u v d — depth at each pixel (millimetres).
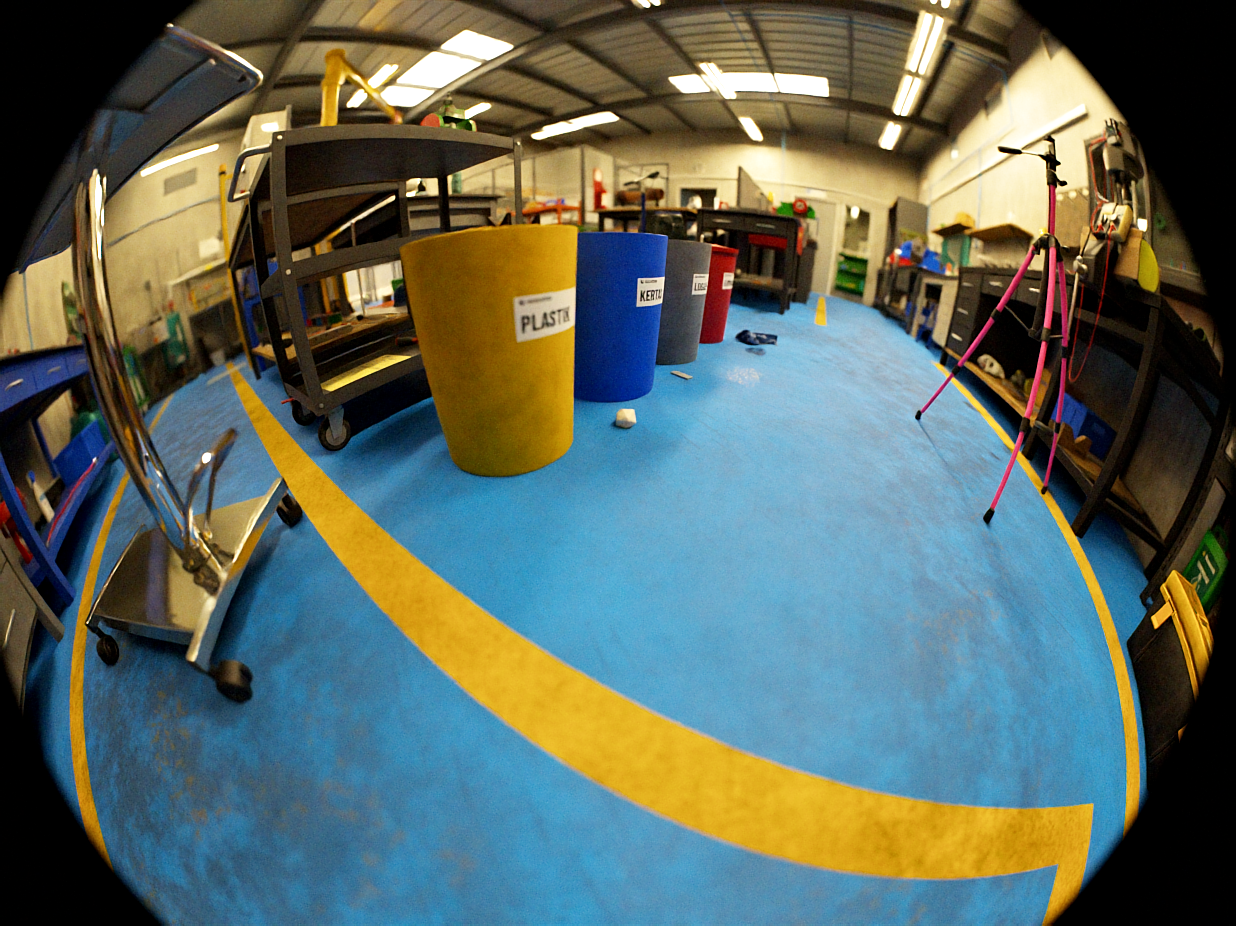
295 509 564
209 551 352
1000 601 379
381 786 245
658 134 5786
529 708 349
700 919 149
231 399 1400
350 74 1329
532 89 3583
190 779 129
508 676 380
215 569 332
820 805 229
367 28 1025
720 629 433
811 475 717
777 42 1722
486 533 582
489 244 449
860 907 110
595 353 920
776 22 1341
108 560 340
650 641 424
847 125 3223
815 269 5970
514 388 608
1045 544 457
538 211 5047
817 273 5992
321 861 144
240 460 796
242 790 167
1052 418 837
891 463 762
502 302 512
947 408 1155
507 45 2159
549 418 689
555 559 538
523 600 475
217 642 324
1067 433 569
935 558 493
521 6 1403
